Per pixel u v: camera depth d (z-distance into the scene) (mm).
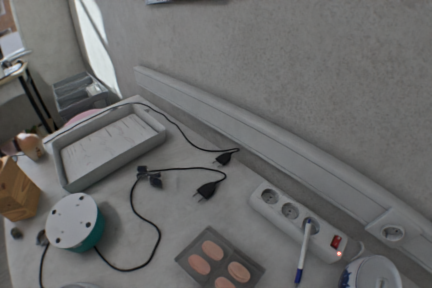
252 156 483
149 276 267
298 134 344
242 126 401
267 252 304
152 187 412
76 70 1668
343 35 195
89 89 1182
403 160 202
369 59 185
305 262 284
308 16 215
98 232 294
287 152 343
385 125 208
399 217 200
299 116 323
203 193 389
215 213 368
